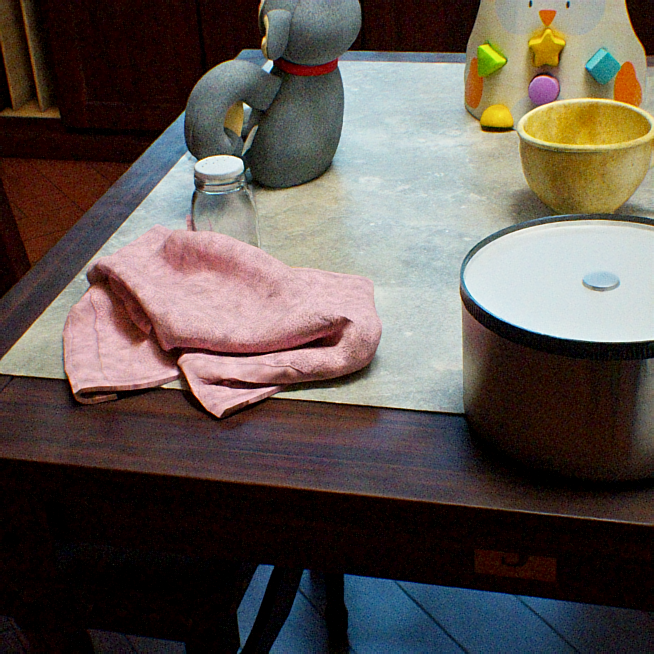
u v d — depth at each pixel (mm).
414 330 957
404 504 780
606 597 850
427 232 1107
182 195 1210
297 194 1196
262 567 1870
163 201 1200
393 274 1040
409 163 1248
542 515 759
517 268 823
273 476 807
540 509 762
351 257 1072
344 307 947
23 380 929
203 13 3050
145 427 865
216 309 938
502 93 1304
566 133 1140
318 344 915
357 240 1101
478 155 1256
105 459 834
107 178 3234
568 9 1251
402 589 1810
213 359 901
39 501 913
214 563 1179
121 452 840
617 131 1126
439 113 1367
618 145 1031
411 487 788
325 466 813
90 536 939
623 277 804
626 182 1055
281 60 1164
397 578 887
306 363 884
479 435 816
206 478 810
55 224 3000
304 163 1198
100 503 842
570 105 1128
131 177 1261
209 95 1102
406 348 934
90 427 869
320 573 1851
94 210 1194
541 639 1708
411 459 814
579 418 750
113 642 1750
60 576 969
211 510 821
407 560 877
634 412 743
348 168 1245
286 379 886
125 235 1137
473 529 777
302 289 925
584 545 762
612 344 719
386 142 1301
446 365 910
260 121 1180
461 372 901
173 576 1168
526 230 867
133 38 3129
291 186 1214
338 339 902
